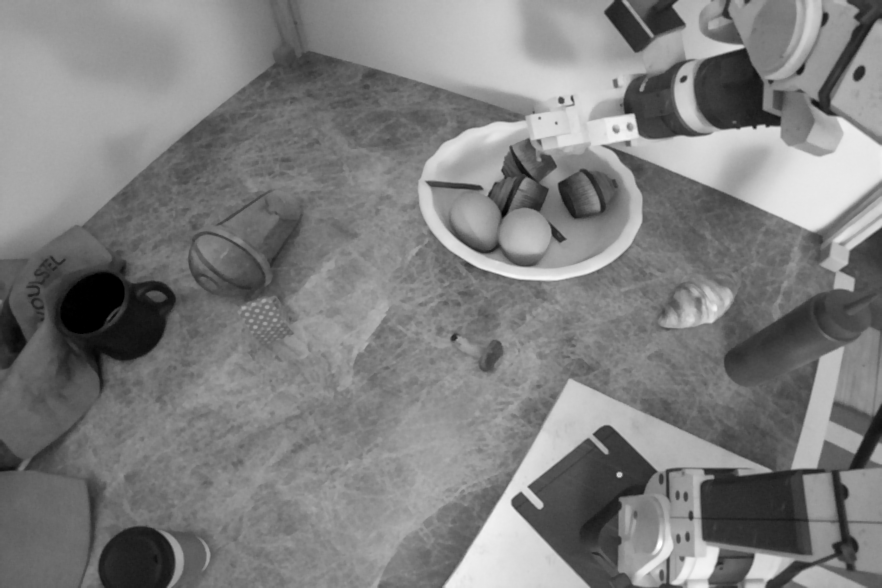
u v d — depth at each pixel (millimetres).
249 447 480
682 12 463
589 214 586
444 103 734
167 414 497
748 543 190
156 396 507
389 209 630
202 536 434
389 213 627
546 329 543
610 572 383
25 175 521
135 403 503
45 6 444
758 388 500
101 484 457
